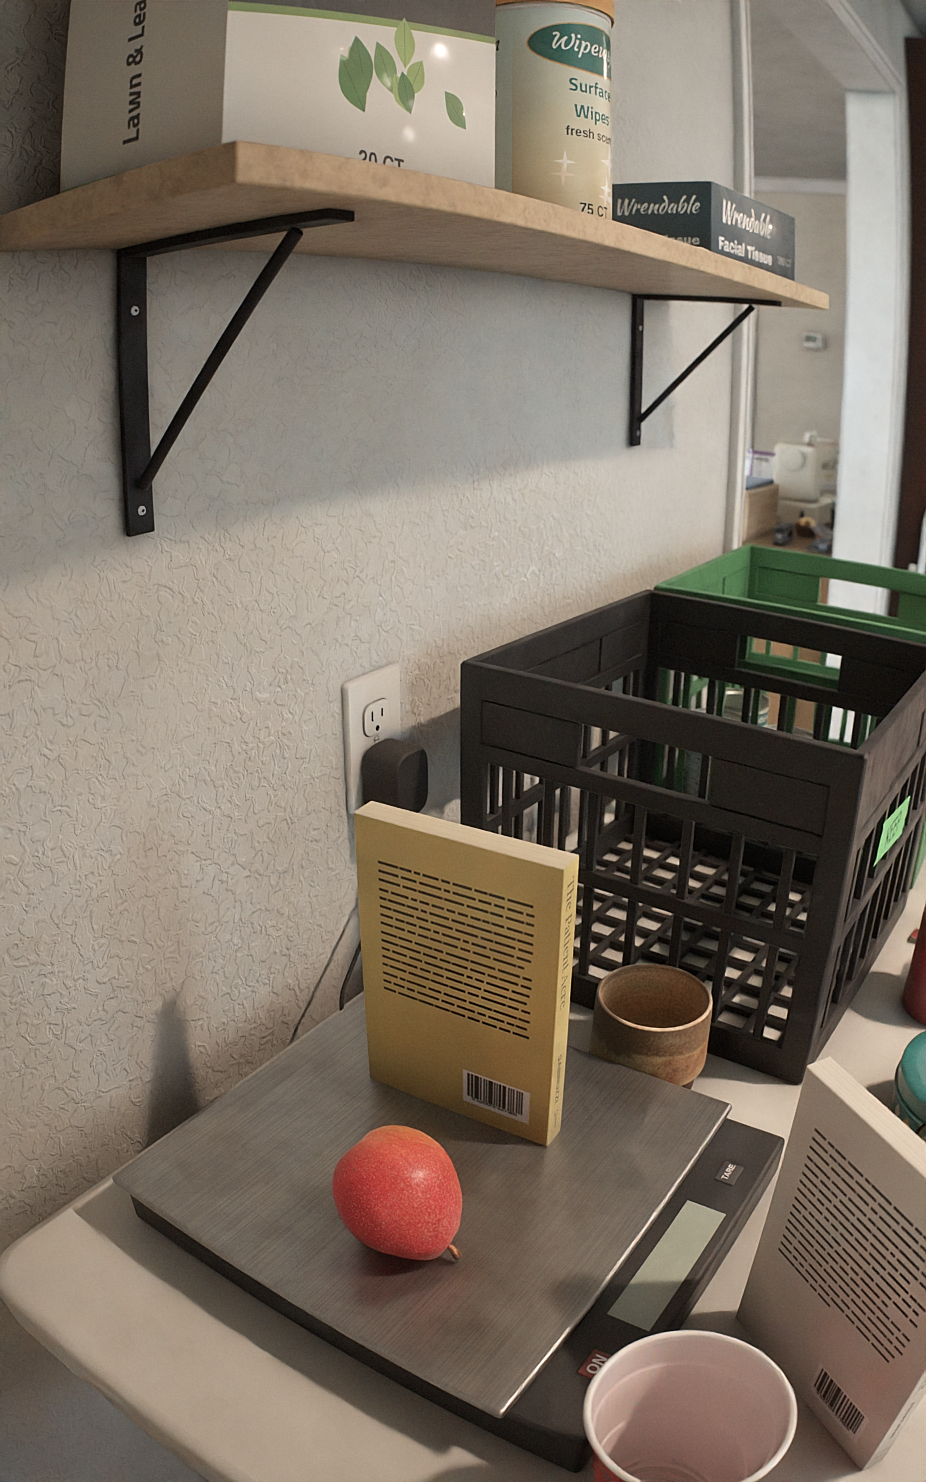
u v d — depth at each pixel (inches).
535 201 20.50
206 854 28.36
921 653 35.47
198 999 29.30
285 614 28.87
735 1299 22.24
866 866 29.64
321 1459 18.04
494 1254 21.89
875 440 93.19
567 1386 18.64
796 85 119.74
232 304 24.03
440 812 38.31
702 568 46.33
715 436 53.07
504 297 33.88
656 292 39.75
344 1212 21.00
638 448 45.41
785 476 121.27
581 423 40.50
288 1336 21.24
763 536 115.73
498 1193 23.75
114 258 20.58
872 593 98.99
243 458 25.95
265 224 17.96
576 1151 25.13
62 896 24.19
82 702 23.49
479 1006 24.68
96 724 24.02
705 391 50.69
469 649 37.42
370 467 30.37
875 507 95.68
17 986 23.41
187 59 14.36
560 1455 17.57
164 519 24.26
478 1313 20.24
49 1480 26.46
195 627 26.08
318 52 15.78
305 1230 22.42
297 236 18.06
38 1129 24.70
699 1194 23.93
